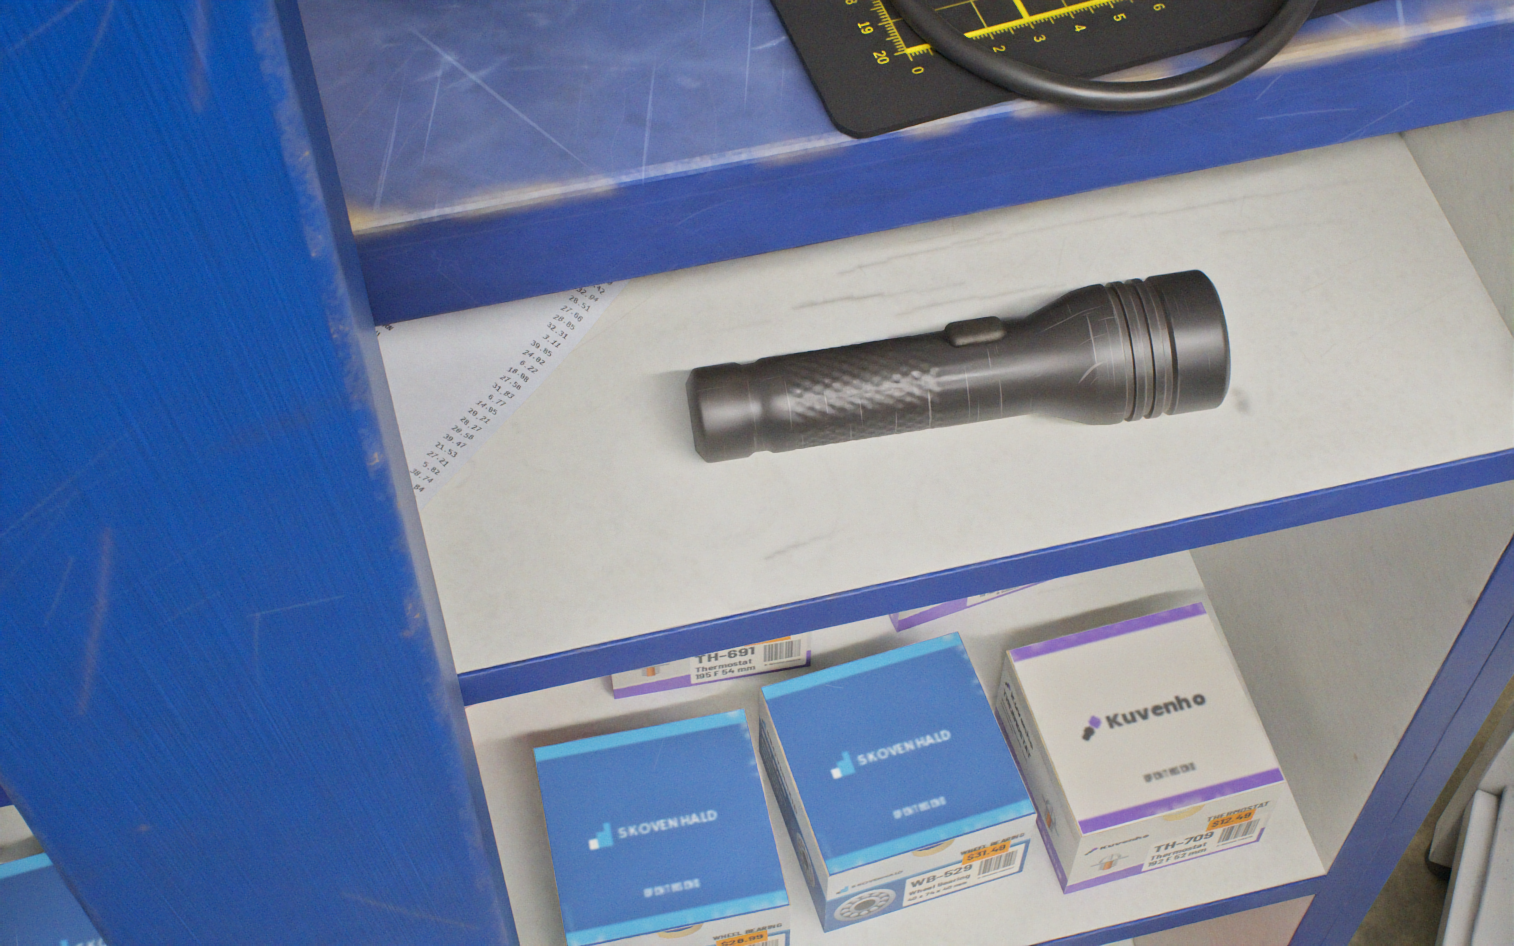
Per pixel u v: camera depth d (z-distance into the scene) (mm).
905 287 715
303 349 344
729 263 720
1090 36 494
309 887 502
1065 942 953
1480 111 530
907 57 489
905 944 949
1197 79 480
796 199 492
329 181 361
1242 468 676
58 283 318
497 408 684
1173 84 479
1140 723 940
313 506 379
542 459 675
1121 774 927
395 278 480
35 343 327
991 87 485
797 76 490
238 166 307
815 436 660
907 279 716
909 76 486
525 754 998
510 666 634
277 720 436
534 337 698
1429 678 820
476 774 595
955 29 486
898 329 705
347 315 342
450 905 530
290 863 490
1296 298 713
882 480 672
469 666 634
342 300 339
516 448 677
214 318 333
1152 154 511
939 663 956
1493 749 1334
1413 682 835
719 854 904
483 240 477
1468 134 707
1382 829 934
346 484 376
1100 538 661
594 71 490
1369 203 737
